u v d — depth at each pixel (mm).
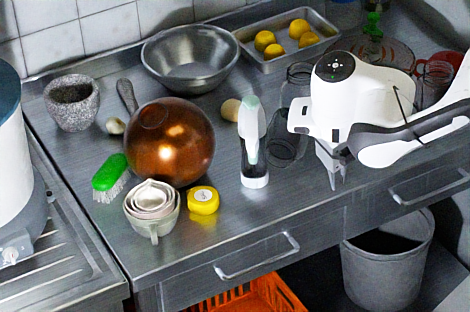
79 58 2699
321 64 1876
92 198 2389
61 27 2625
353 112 1935
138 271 2210
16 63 2620
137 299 2293
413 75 2676
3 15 2532
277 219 2306
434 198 2569
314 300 3001
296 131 2005
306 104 2007
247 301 2994
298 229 2398
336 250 3145
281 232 2330
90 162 2484
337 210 2425
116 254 2251
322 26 2813
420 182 2511
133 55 2749
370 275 2852
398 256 2779
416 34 2812
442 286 3016
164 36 2735
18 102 2115
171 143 2289
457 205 3042
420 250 2817
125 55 2737
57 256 2261
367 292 2905
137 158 2319
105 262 2231
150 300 2297
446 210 3107
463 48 2752
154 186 2282
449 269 3064
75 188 2417
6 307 2158
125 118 2603
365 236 3049
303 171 2421
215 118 2585
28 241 2208
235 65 2748
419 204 2554
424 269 3069
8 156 2133
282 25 2845
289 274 3081
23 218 2233
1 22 2540
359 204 2450
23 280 2213
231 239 2269
